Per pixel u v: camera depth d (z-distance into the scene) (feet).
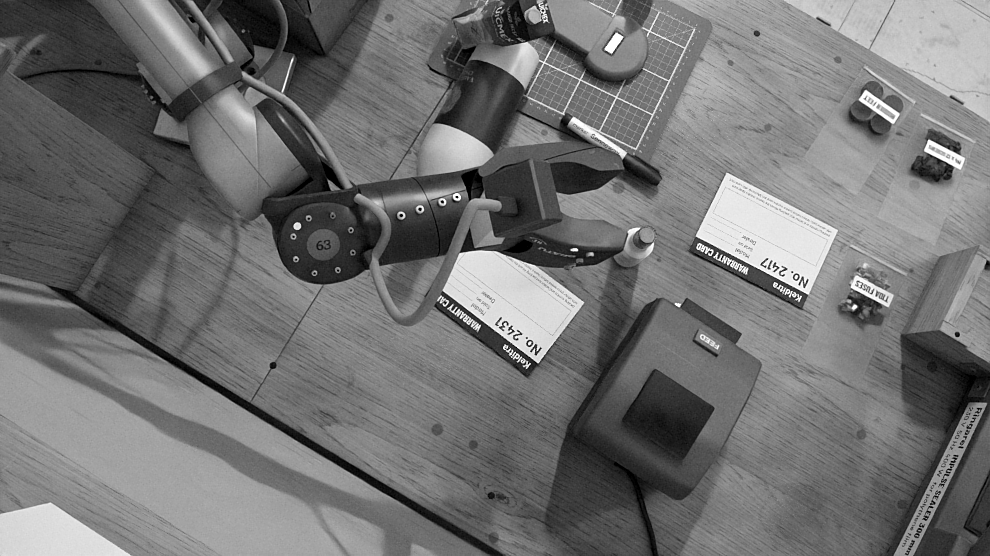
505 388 3.178
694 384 2.812
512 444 3.151
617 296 3.243
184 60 1.752
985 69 6.464
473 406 3.164
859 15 6.480
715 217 3.293
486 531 3.103
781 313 3.260
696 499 3.149
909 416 3.224
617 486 3.145
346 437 3.130
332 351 3.172
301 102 3.300
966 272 3.017
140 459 1.847
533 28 2.847
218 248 3.208
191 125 1.823
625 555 3.111
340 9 3.175
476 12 3.108
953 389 3.246
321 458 3.097
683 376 2.815
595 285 3.246
